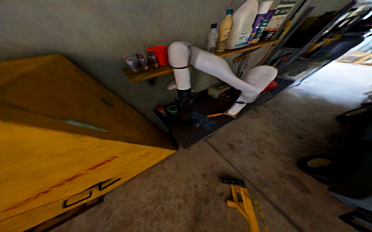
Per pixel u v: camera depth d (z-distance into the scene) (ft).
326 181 2.910
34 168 0.585
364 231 1.997
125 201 3.481
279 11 2.358
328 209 2.946
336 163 2.911
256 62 4.111
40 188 0.814
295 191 3.302
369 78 7.920
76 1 0.904
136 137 1.271
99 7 0.995
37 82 0.552
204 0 1.406
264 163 4.005
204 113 3.048
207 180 3.739
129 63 1.233
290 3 2.331
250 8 1.471
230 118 2.804
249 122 5.630
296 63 5.276
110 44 1.268
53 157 0.592
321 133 4.764
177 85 1.240
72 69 1.045
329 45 5.335
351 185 2.241
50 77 0.670
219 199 3.313
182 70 1.005
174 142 5.074
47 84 0.604
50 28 0.948
